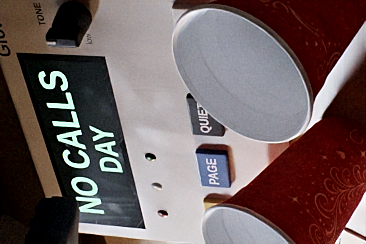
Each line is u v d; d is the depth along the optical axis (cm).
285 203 49.5
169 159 61.0
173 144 59.8
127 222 66.9
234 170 60.2
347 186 52.1
